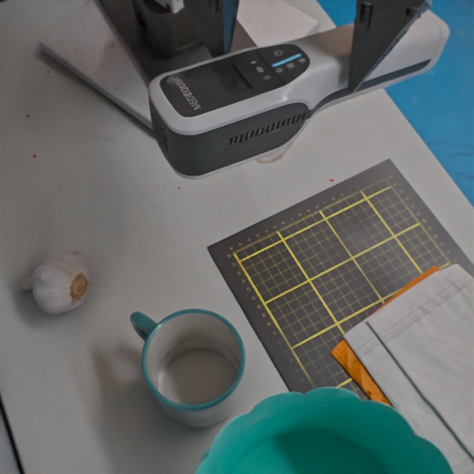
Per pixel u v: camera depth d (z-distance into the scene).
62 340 0.568
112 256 0.606
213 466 0.439
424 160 0.653
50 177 0.648
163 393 0.538
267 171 0.649
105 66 0.695
